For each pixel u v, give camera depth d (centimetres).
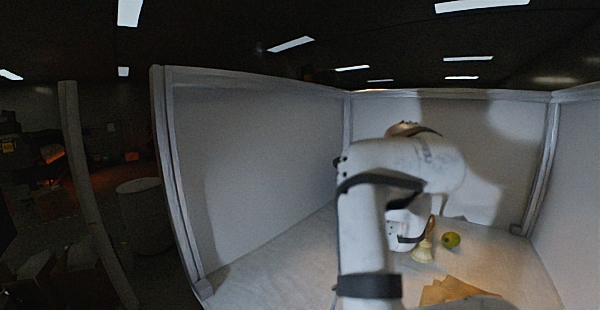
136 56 342.5
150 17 207.3
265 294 44.0
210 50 384.5
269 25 287.0
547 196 42.7
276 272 52.1
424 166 19.4
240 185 56.1
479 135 62.3
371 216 16.0
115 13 174.4
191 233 41.4
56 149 297.1
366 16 249.8
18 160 169.2
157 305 106.9
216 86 45.2
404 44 349.6
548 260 33.9
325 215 85.3
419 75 637.4
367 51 418.6
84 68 333.3
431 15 218.9
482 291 34.5
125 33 232.8
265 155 62.4
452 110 68.1
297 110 71.6
